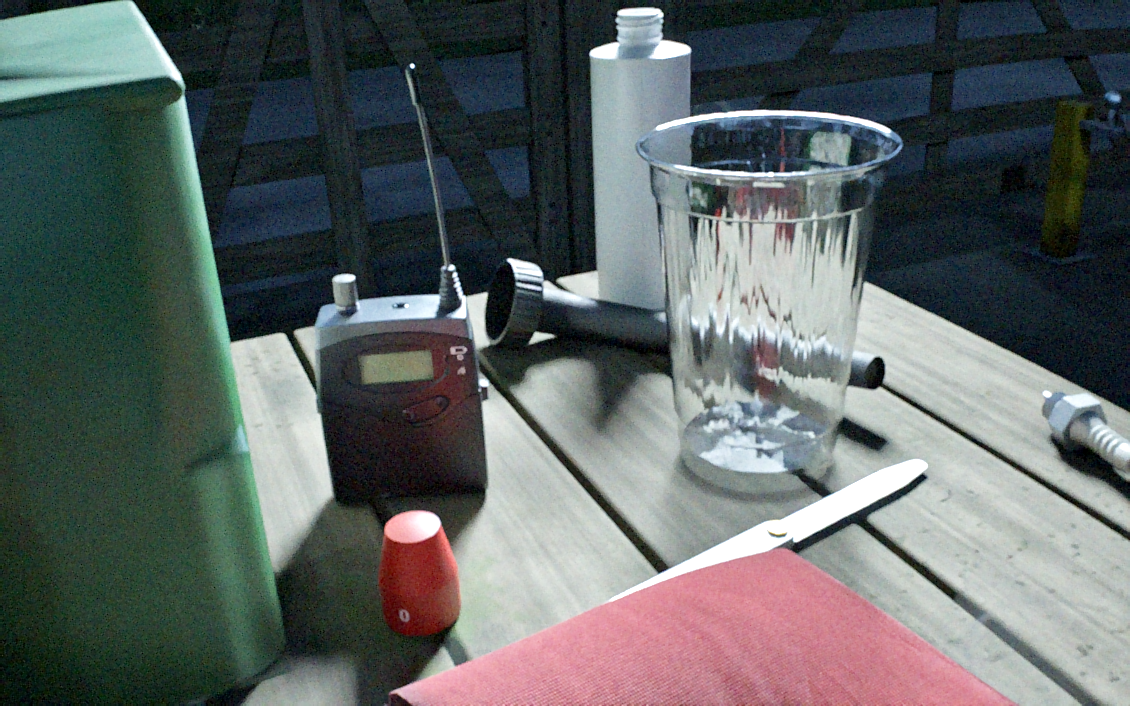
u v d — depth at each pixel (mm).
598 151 571
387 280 2881
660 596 326
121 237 267
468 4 2065
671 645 304
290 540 410
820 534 397
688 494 426
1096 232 2969
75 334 270
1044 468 430
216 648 322
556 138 2232
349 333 395
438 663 342
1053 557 376
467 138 2152
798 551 388
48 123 250
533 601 369
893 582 369
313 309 2712
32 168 252
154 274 276
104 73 267
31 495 281
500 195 2227
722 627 313
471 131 2150
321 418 409
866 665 311
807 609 328
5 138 247
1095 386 2122
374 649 350
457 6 2058
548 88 2184
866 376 471
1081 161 2677
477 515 420
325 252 2134
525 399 510
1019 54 2837
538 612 363
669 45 555
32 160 251
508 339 546
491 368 544
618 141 557
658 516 413
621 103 548
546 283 652
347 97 2027
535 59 2150
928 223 3098
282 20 1942
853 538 393
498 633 354
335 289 399
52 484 282
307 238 2109
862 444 456
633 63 538
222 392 306
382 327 395
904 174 3579
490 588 377
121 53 300
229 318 2683
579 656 297
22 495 280
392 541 345
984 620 353
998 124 2897
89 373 276
